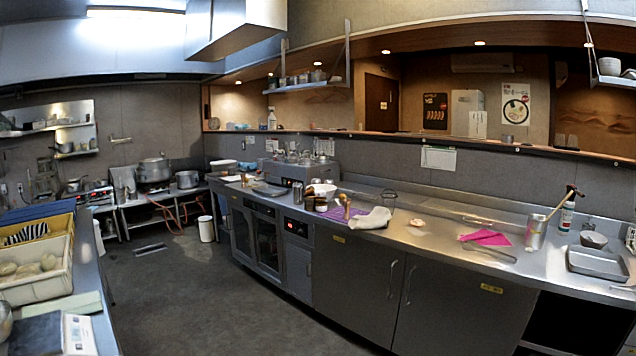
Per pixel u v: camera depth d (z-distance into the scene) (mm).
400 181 1869
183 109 3803
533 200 1254
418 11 1525
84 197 2510
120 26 2284
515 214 1261
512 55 2811
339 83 1934
